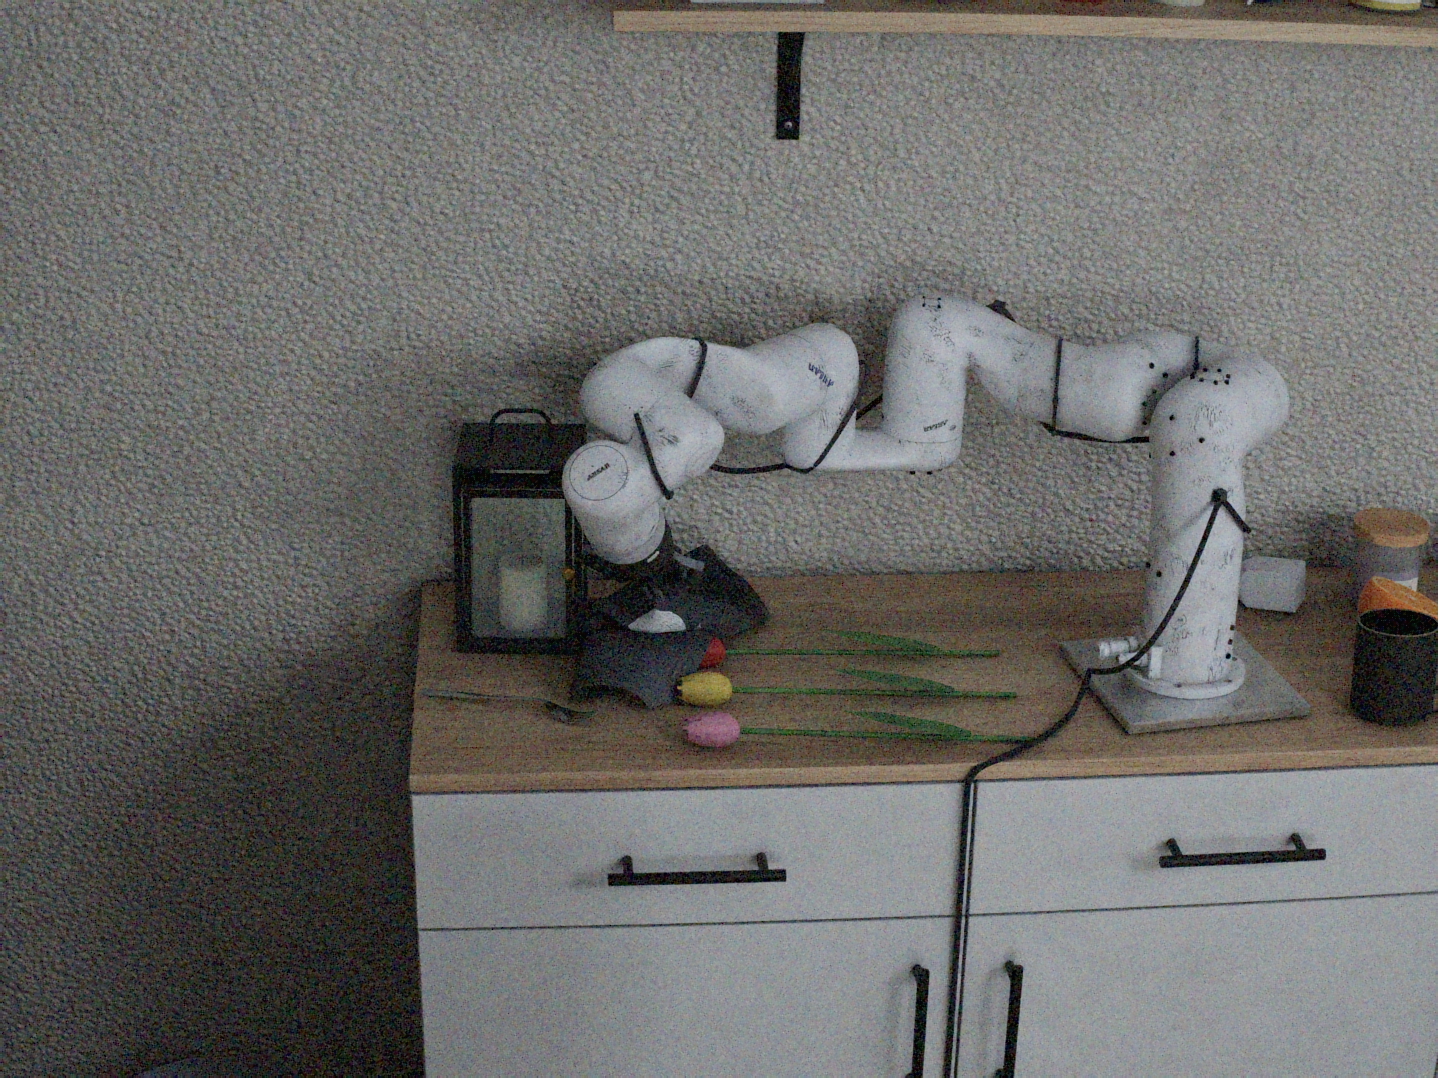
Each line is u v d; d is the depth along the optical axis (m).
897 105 2.609
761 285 2.669
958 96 2.610
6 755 2.796
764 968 2.432
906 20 2.354
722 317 2.678
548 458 2.524
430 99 2.564
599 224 2.629
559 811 2.349
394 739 2.829
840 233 2.655
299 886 2.888
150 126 2.547
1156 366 2.480
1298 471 2.802
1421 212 2.700
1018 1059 2.499
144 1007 2.933
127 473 2.685
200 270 2.609
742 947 2.421
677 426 2.280
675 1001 2.438
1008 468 2.770
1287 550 2.837
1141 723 2.422
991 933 2.440
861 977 2.446
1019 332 2.523
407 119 2.570
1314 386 2.765
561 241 2.632
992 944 2.445
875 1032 2.471
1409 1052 2.544
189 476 2.692
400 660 2.793
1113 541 2.814
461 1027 2.429
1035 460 2.770
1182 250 2.694
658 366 2.384
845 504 2.770
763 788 2.360
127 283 2.607
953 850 2.401
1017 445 2.761
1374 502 2.825
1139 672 2.505
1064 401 2.472
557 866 2.371
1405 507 2.830
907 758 2.376
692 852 2.378
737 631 2.610
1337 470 2.806
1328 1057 2.536
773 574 2.793
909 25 2.357
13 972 2.901
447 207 2.608
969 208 2.657
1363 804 2.425
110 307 2.615
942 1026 2.476
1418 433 2.798
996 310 2.544
